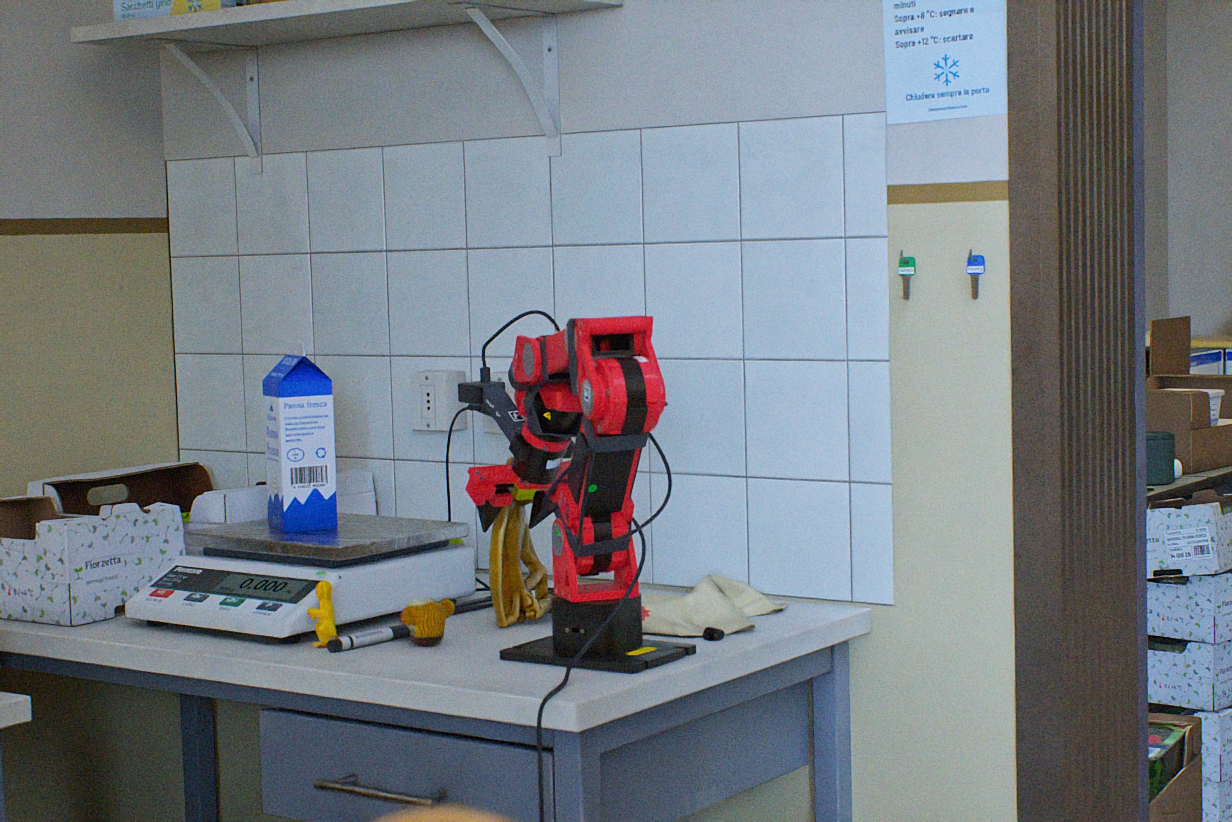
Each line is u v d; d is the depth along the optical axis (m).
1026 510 2.422
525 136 2.817
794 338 2.593
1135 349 2.568
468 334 2.903
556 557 2.278
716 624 2.432
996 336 2.432
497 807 2.164
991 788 2.485
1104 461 2.504
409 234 2.949
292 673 2.281
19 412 3.018
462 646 2.365
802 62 2.554
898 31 2.473
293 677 2.281
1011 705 2.461
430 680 2.182
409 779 2.233
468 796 2.186
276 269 3.109
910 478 2.514
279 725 2.343
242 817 3.250
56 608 2.573
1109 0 2.476
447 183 2.901
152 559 2.672
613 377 2.124
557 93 2.772
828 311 2.561
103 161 3.132
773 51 2.576
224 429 3.202
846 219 2.536
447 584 2.594
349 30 2.906
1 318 2.988
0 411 2.991
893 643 2.547
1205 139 6.529
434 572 2.574
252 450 3.170
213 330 3.199
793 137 2.570
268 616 2.405
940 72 2.445
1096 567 2.486
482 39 2.843
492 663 2.263
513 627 2.474
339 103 3.006
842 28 2.517
